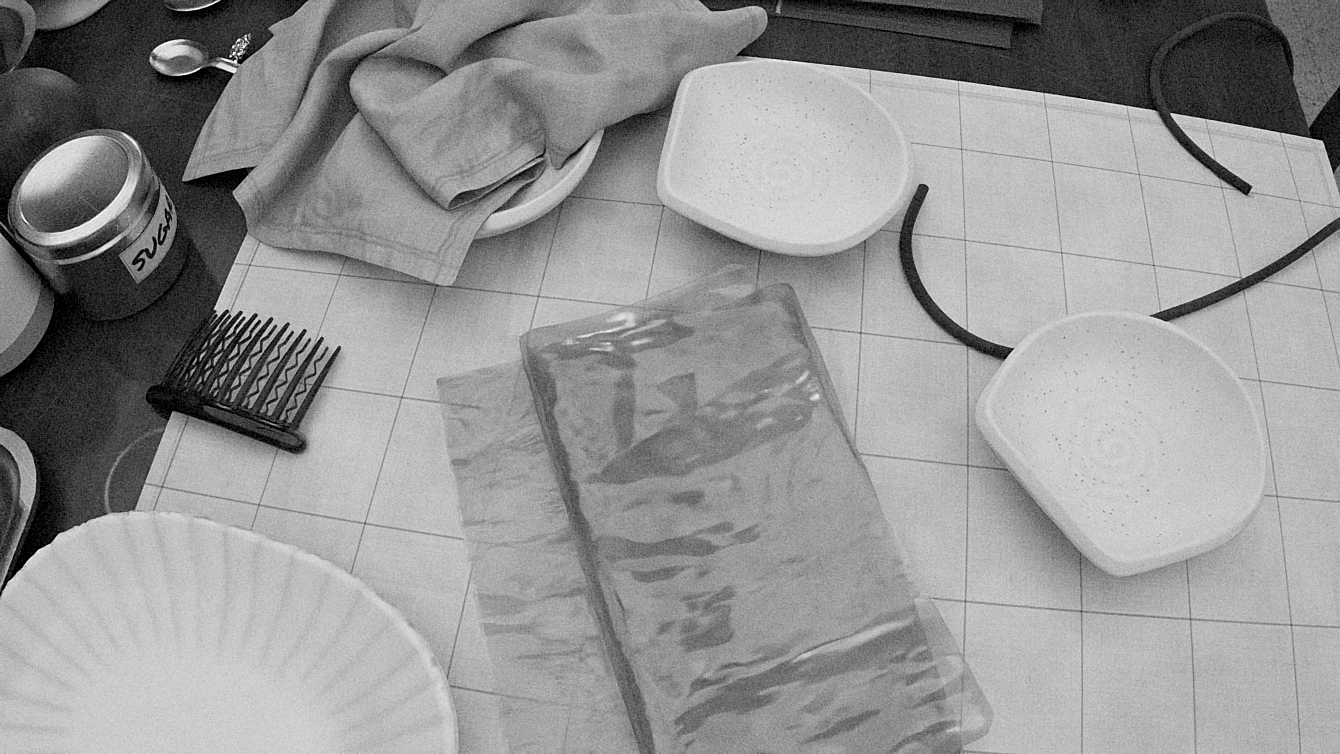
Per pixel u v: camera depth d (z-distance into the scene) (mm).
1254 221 493
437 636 388
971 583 397
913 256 481
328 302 471
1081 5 584
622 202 500
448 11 482
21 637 358
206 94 551
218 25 583
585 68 490
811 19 572
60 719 353
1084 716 366
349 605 364
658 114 531
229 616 375
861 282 474
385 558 405
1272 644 377
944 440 430
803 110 508
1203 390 414
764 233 451
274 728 357
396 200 458
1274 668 371
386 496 419
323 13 516
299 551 370
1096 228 490
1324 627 379
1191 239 487
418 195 462
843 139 499
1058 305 466
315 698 363
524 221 458
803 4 579
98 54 575
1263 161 516
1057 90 543
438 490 421
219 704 362
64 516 414
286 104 510
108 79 562
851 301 468
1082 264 479
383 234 451
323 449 431
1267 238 487
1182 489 398
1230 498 384
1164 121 528
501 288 474
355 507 417
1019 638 384
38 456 430
